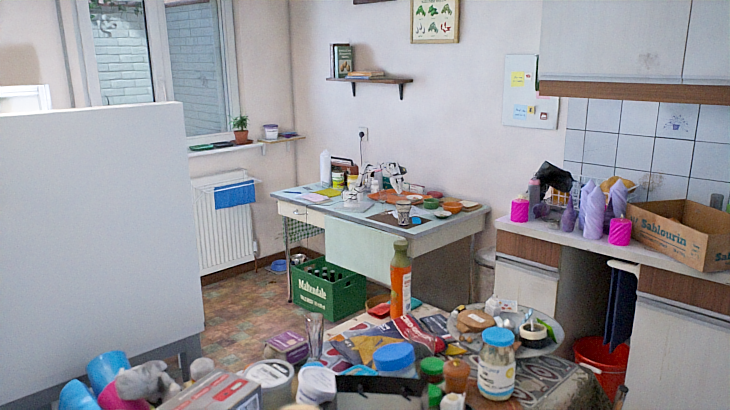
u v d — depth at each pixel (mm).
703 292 1879
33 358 1288
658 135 2420
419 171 3438
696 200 2365
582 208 2228
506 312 1651
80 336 1351
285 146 4217
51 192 1247
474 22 2954
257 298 3726
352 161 3563
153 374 1129
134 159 1358
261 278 4051
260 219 4178
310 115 4080
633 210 2112
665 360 2016
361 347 1540
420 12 3169
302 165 4269
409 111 3398
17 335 1256
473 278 3242
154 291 1459
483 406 1311
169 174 1425
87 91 3229
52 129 1224
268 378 1279
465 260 3321
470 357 1525
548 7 2327
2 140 1165
